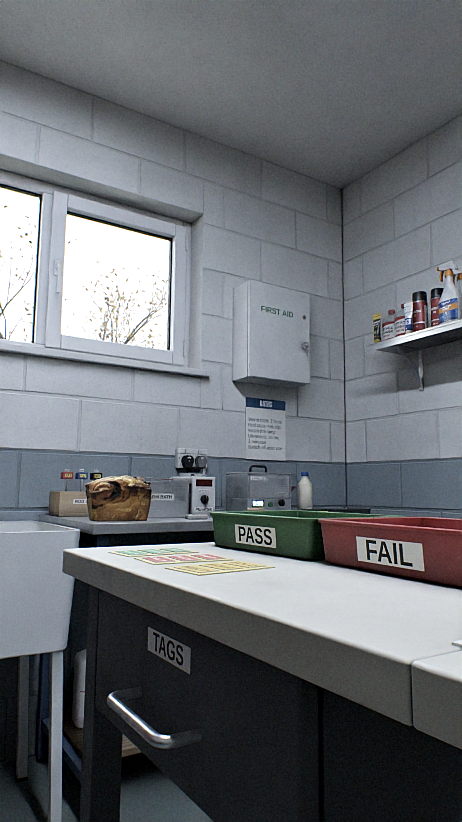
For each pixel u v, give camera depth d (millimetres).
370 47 2246
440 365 2624
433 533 518
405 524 726
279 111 2631
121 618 635
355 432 3053
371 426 2959
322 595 456
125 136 2595
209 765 460
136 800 1830
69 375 2344
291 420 2930
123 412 2451
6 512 2161
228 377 2753
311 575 563
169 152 2710
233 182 2892
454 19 2109
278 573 574
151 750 548
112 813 723
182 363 2734
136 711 584
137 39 2218
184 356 2735
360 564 602
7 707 2093
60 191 2525
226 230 2843
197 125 2738
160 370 2531
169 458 2545
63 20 2131
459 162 2626
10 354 2229
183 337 2751
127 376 2478
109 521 1811
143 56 2304
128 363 2449
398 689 287
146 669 572
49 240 2476
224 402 2726
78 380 2362
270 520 735
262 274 2929
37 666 2162
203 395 2669
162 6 2065
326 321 3129
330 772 379
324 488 2998
